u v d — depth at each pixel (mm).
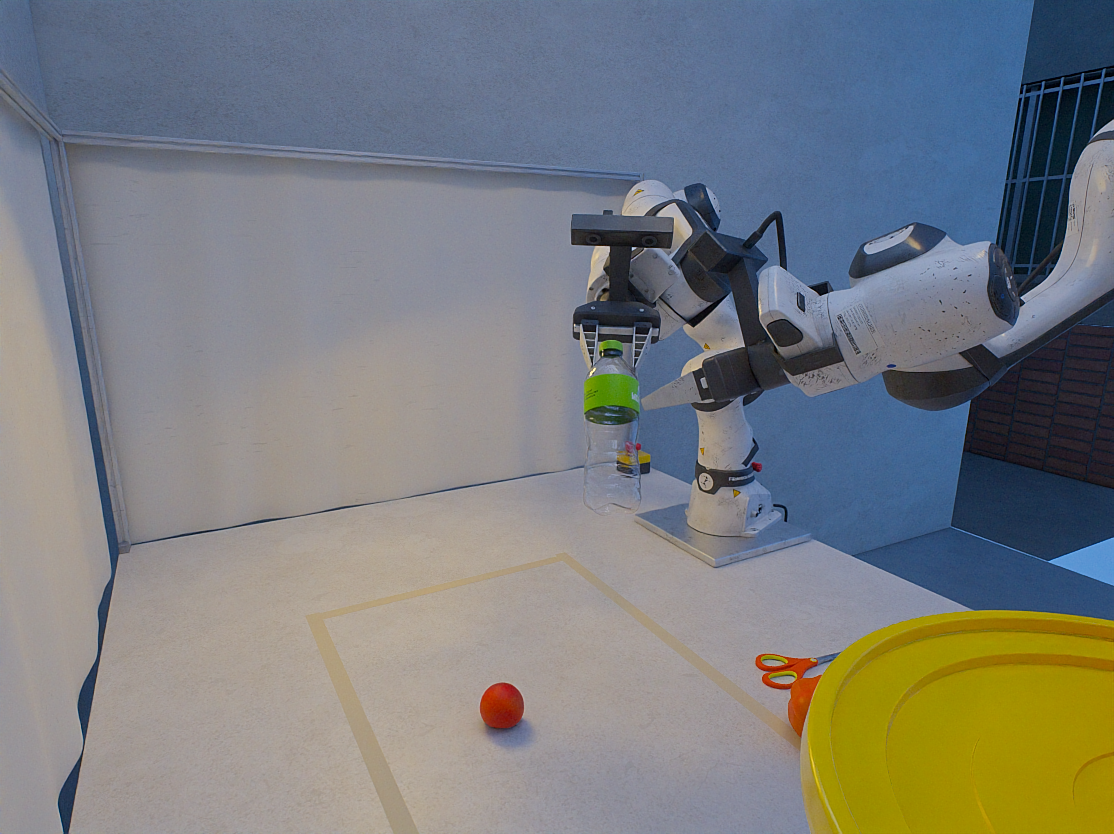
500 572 1279
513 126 2024
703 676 964
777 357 604
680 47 2225
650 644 1043
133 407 1349
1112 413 4155
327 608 1147
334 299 1499
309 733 847
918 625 380
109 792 754
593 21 2067
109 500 1681
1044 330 630
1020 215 4449
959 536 3487
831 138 2617
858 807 265
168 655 1012
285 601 1170
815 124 2564
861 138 2690
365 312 1534
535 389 1800
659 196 1175
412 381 1620
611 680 954
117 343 1312
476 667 984
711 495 1407
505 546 1394
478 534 1454
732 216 2478
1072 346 4312
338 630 1080
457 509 1597
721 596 1191
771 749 821
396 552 1365
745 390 637
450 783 767
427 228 1559
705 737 842
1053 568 3131
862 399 3045
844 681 334
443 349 1646
